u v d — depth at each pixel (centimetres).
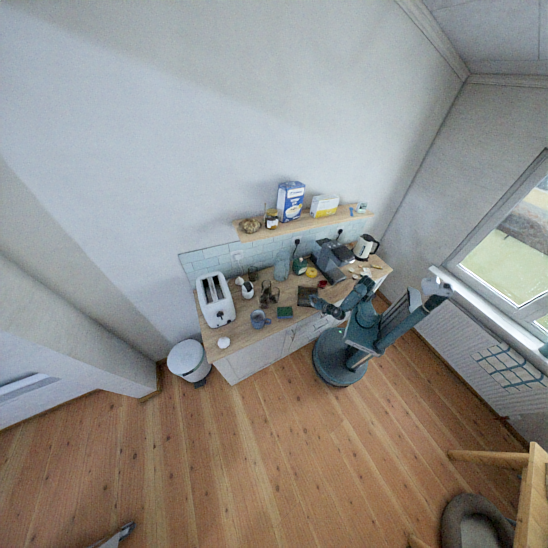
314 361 149.9
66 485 80.2
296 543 82.0
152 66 42.8
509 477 114.1
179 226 77.5
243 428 116.6
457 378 170.1
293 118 74.2
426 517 95.3
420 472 111.7
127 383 93.6
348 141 98.4
